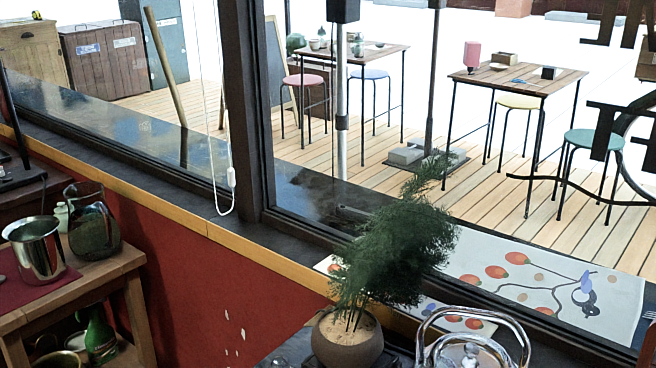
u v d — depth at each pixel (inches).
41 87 87.80
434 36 131.74
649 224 115.00
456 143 158.41
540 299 37.06
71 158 60.09
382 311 36.36
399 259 25.90
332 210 48.95
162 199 50.42
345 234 42.73
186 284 53.01
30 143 66.33
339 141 70.32
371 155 151.13
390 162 145.27
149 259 56.34
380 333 30.67
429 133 142.21
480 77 116.26
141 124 70.81
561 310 35.99
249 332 48.48
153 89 212.50
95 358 58.97
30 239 50.47
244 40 39.66
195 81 224.90
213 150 62.33
